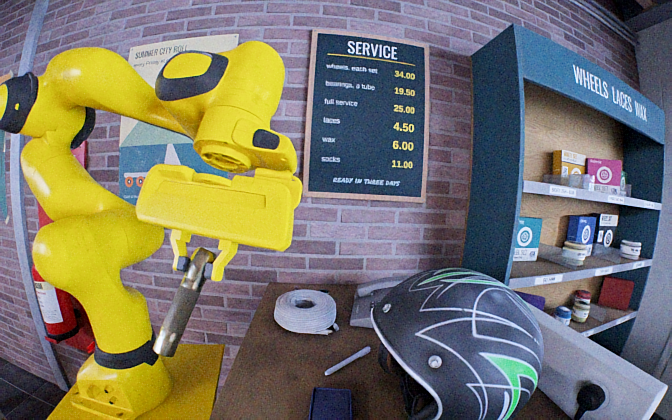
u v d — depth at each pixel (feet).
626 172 3.046
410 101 2.662
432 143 2.814
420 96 2.664
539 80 1.919
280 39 2.518
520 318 0.764
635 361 2.897
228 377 1.263
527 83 2.754
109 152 2.485
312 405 1.108
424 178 2.794
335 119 2.624
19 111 0.719
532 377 0.675
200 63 0.802
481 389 0.654
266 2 2.430
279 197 0.809
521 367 0.663
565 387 0.907
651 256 2.504
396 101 2.650
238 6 2.402
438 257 3.013
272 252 2.824
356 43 2.525
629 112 2.085
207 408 1.181
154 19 2.302
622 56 2.911
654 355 2.521
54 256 0.671
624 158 3.069
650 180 2.564
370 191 2.755
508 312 0.773
